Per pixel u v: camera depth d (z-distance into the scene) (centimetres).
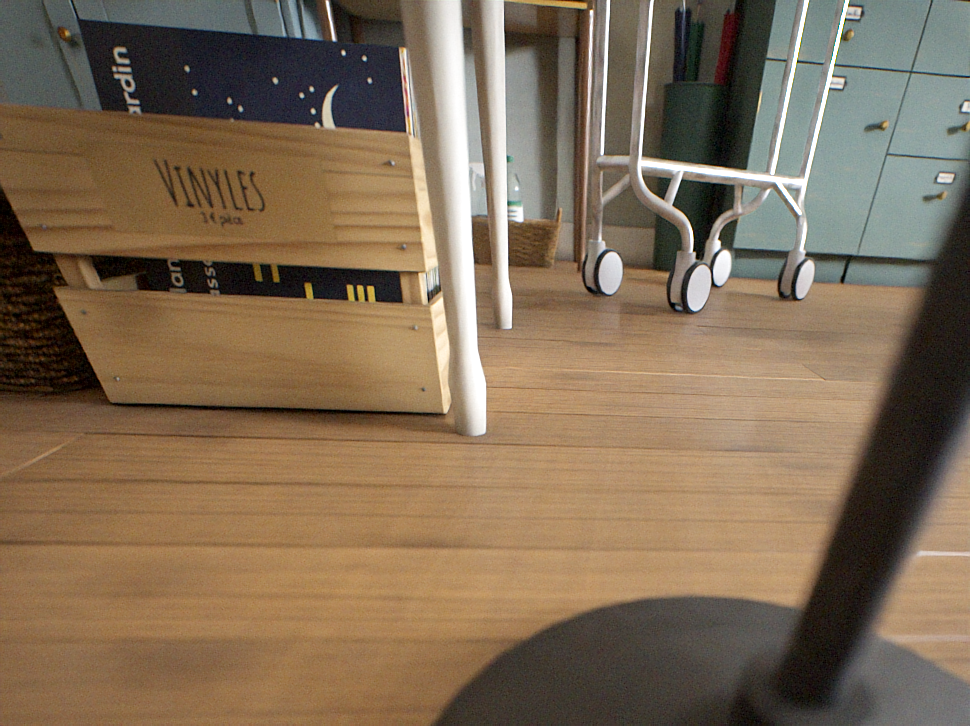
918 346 12.1
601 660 28.2
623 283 173.6
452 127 43.8
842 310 151.8
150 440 54.3
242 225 51.5
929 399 12.4
